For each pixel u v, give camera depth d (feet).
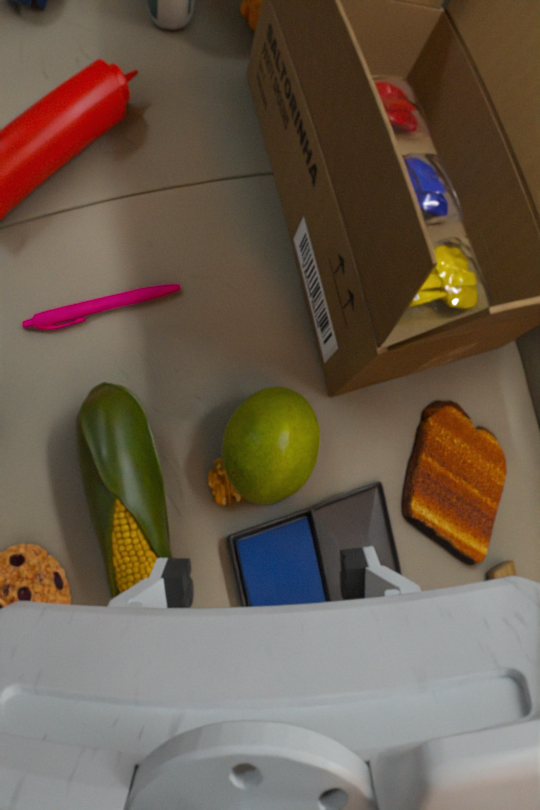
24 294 1.173
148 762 0.269
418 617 0.410
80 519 1.100
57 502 1.094
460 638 0.374
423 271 0.671
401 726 0.309
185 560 0.610
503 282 1.414
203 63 1.460
